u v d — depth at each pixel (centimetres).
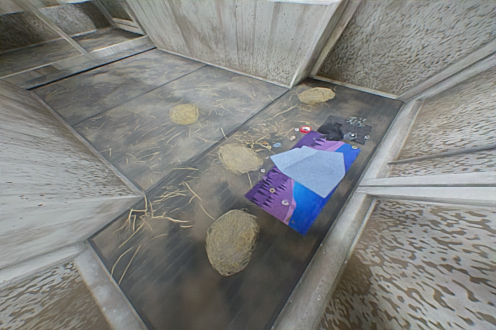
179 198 44.7
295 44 57.0
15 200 21.8
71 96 81.3
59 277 32.5
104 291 34.8
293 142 55.7
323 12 44.3
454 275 18.1
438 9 44.2
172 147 56.8
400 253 24.4
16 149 32.5
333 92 73.6
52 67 89.5
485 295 15.5
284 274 33.3
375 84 71.8
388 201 34.4
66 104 76.9
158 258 36.1
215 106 70.8
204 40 82.0
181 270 34.4
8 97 58.2
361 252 29.7
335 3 44.9
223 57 85.7
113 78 91.7
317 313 27.1
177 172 50.2
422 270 20.7
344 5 50.6
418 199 28.6
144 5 83.7
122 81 88.7
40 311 26.6
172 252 36.7
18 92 71.8
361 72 70.6
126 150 56.7
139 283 33.4
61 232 31.4
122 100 77.0
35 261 30.5
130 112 70.7
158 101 75.2
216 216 41.3
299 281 33.6
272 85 79.6
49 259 32.1
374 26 54.7
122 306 34.2
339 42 64.9
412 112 57.4
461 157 29.2
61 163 37.4
